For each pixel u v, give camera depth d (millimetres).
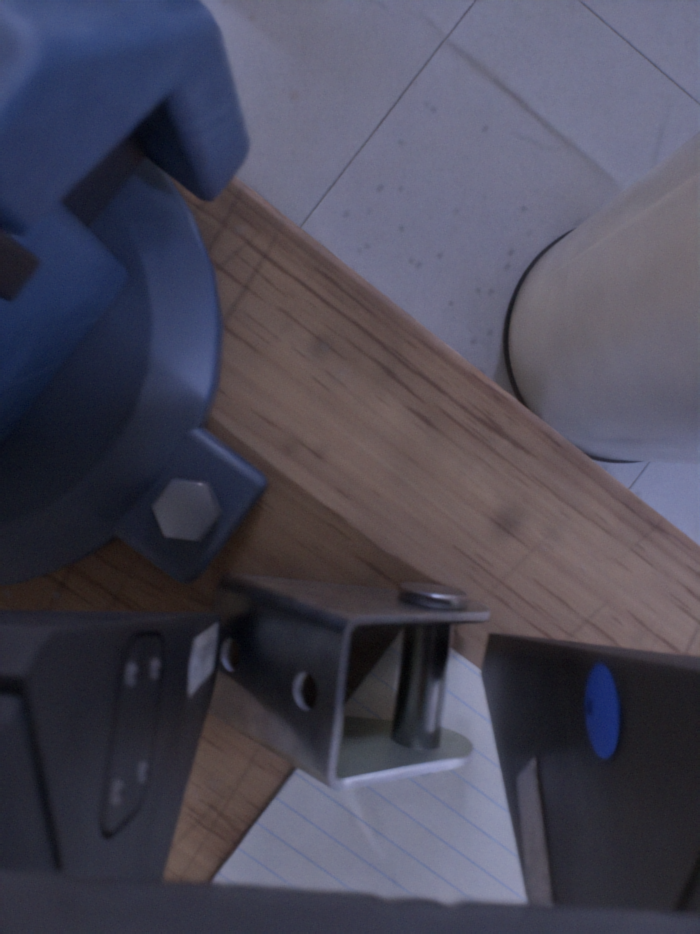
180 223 139
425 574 154
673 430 681
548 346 847
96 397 135
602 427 825
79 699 64
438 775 155
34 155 72
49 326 115
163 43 80
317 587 145
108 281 124
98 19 71
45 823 59
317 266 150
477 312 1008
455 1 989
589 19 1003
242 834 153
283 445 151
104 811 74
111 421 135
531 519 155
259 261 149
